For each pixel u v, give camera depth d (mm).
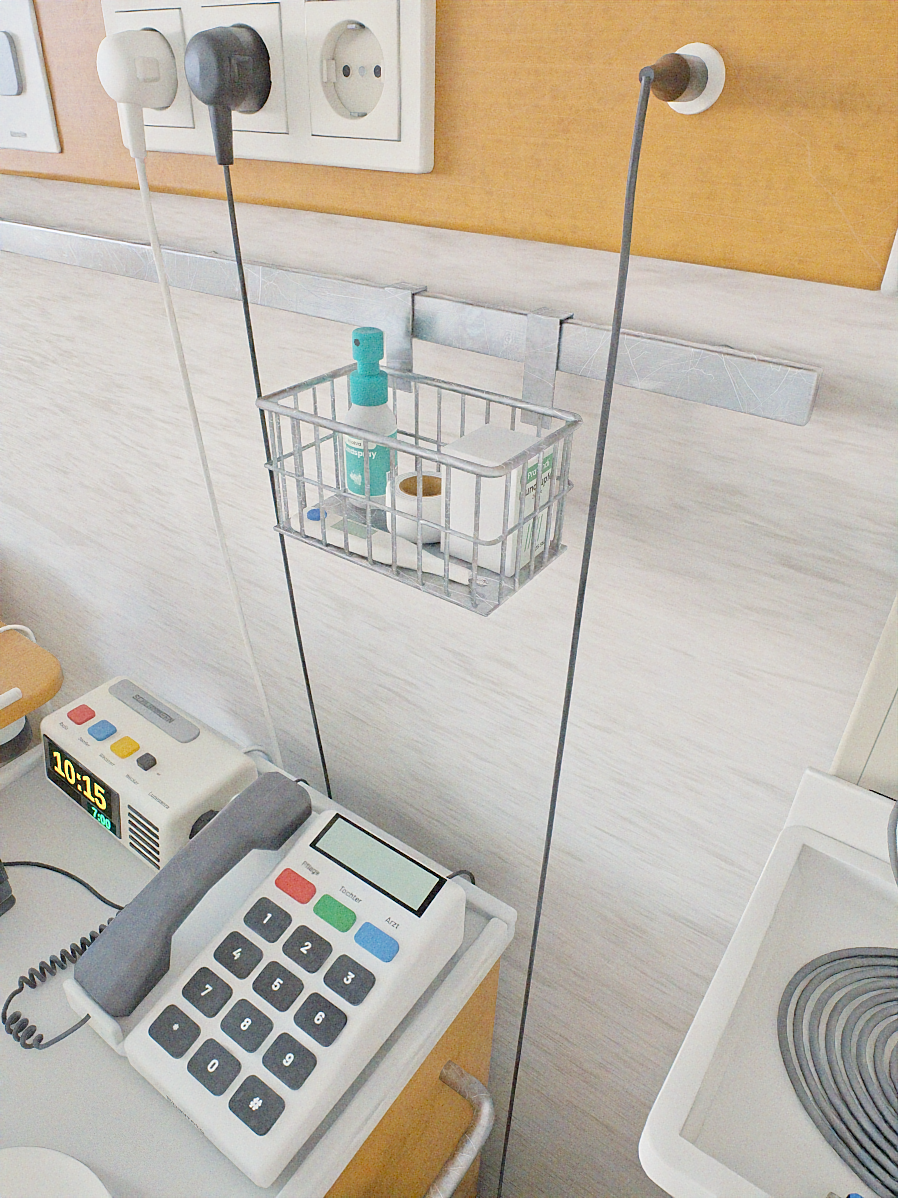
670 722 499
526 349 402
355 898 540
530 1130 848
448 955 557
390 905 533
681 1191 281
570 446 398
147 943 507
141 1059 480
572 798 581
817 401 367
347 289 455
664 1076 664
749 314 368
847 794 390
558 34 311
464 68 339
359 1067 491
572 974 677
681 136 302
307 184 414
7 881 586
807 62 269
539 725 568
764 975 359
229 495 665
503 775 615
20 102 514
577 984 679
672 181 311
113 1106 483
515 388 459
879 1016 339
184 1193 445
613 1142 759
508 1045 794
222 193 451
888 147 266
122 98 416
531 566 407
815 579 405
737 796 493
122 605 866
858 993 349
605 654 505
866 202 277
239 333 573
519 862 651
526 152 340
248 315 447
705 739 489
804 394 337
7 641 736
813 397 337
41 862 633
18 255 695
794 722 447
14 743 720
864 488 372
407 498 429
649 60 297
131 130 427
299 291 477
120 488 762
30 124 518
